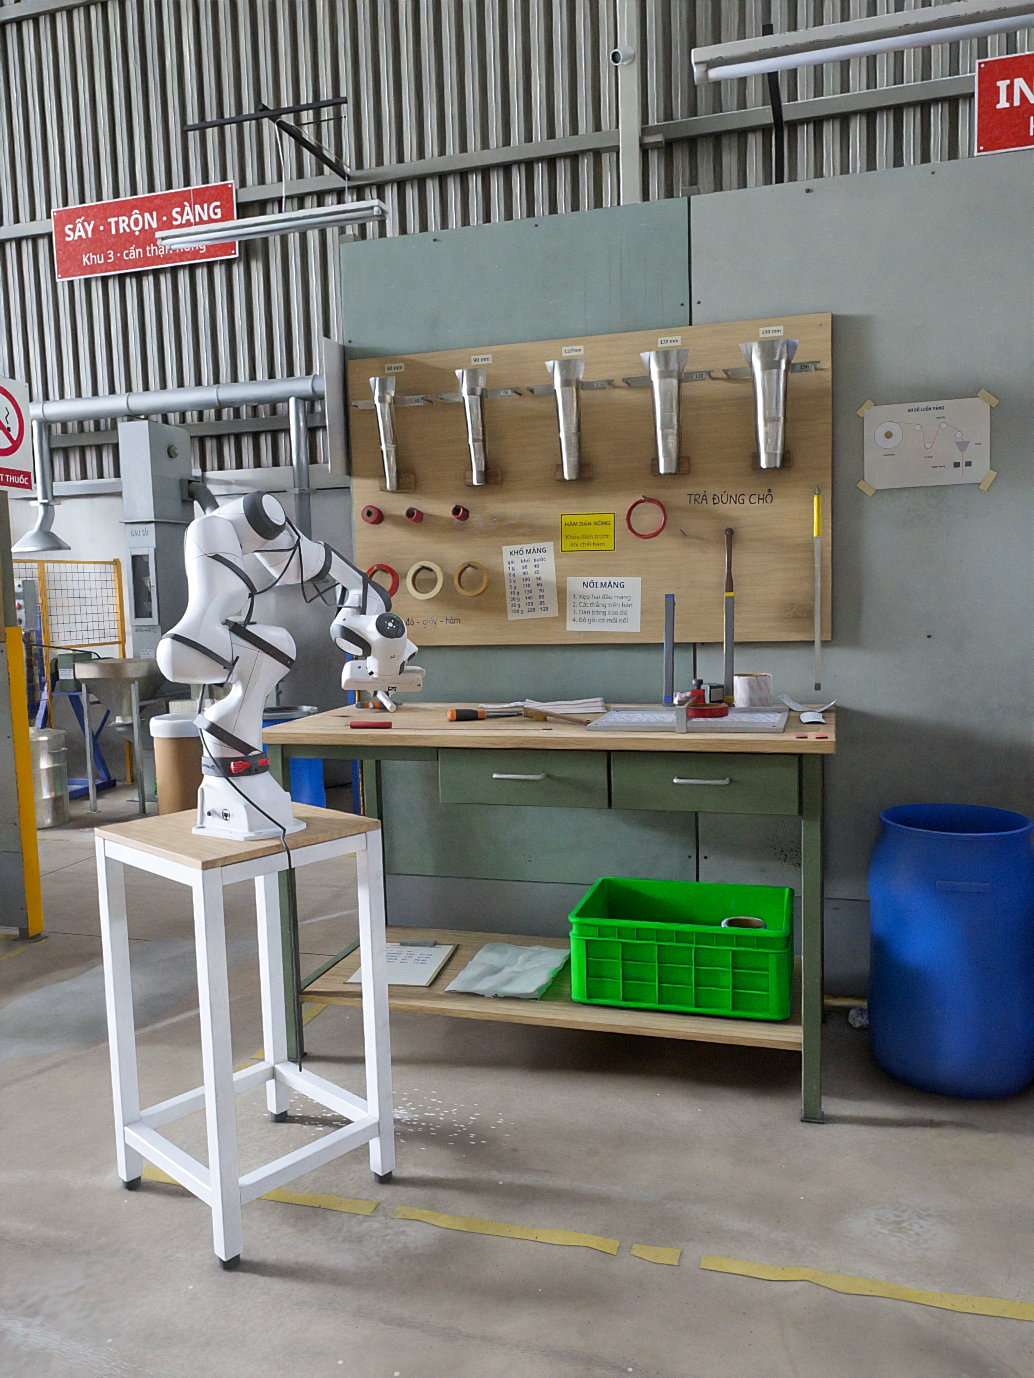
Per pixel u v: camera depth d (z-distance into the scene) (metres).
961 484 2.611
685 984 2.430
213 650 1.931
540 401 2.881
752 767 2.219
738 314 2.724
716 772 2.243
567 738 2.309
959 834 2.301
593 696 2.941
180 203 6.293
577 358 2.840
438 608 3.030
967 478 2.603
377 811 3.097
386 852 3.179
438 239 2.938
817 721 2.430
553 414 2.875
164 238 5.280
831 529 2.695
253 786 1.944
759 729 2.274
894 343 2.623
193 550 2.026
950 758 2.683
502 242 2.886
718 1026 2.370
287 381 5.930
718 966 2.403
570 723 2.521
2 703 3.543
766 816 2.834
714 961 2.404
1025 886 2.302
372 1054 2.051
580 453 2.819
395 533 3.046
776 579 2.746
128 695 5.679
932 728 2.688
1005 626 2.614
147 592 6.150
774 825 2.830
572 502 2.884
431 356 2.960
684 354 2.665
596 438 2.847
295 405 5.949
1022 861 2.316
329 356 2.973
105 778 6.496
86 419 6.398
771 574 2.749
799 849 2.817
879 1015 2.464
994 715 2.642
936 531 2.638
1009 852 2.312
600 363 2.823
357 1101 2.136
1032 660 2.604
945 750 2.685
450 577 3.010
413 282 2.972
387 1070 2.065
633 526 2.842
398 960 2.840
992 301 2.549
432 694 3.082
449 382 2.952
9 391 3.519
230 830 1.931
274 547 2.244
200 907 1.763
